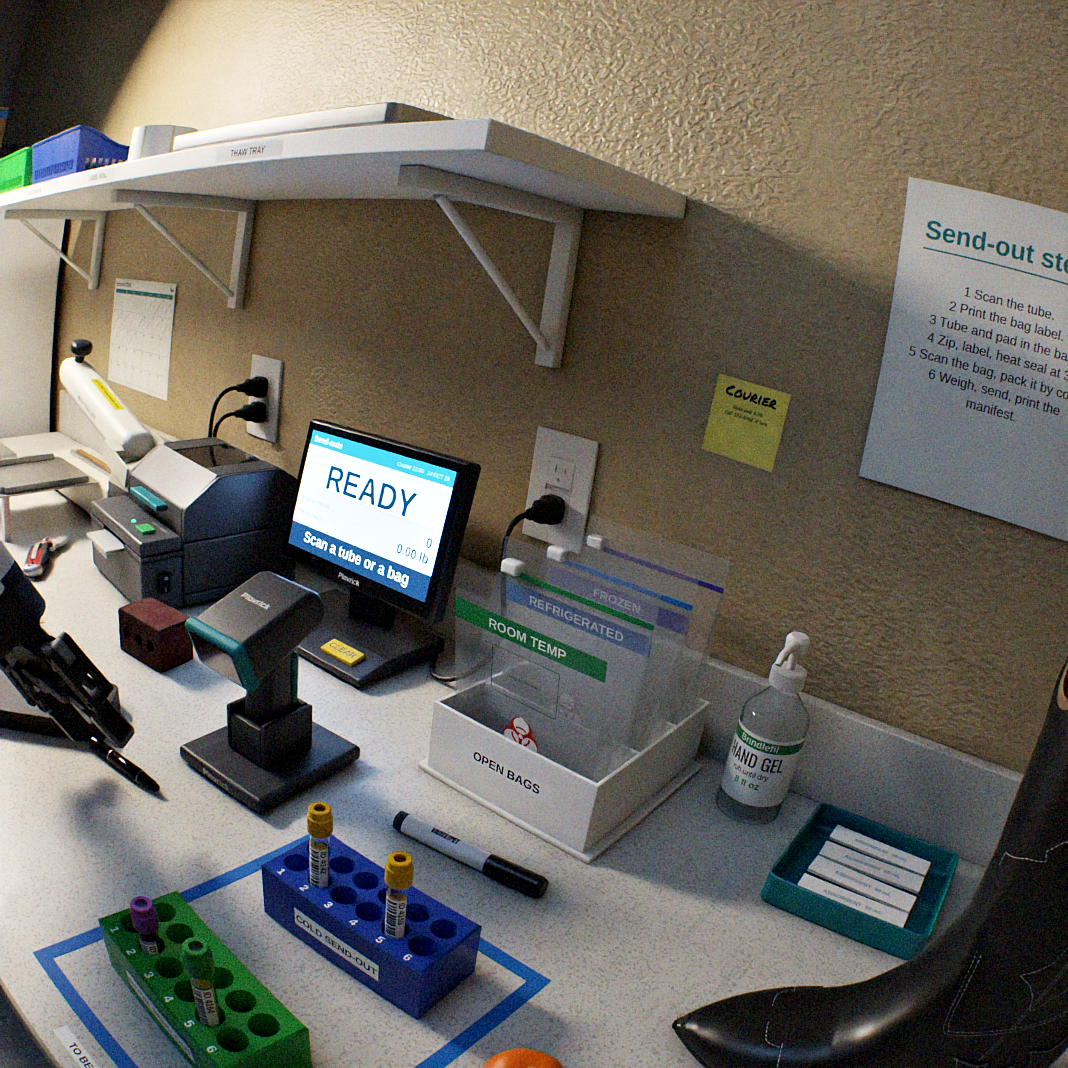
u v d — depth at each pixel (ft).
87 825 1.803
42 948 1.349
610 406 2.794
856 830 2.242
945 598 2.202
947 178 1.981
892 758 2.295
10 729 2.088
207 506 3.081
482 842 2.103
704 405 2.586
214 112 3.978
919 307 2.105
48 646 1.709
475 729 2.242
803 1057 1.288
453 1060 1.370
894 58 1.977
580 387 2.853
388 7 3.109
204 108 4.038
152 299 4.540
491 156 1.789
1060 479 1.929
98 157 3.349
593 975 1.666
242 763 2.154
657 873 2.061
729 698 2.614
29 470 3.781
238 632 1.973
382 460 2.983
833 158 2.178
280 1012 1.241
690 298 2.551
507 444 3.081
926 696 2.271
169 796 2.017
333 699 2.704
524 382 2.992
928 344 2.109
